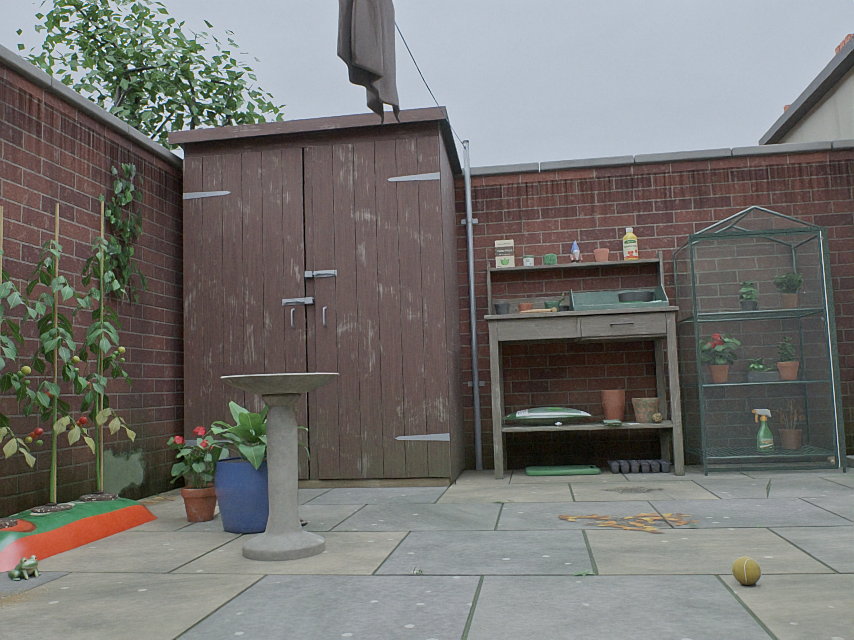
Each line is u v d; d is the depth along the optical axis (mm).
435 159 3813
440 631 1497
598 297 4305
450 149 4198
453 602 1697
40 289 2928
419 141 3834
